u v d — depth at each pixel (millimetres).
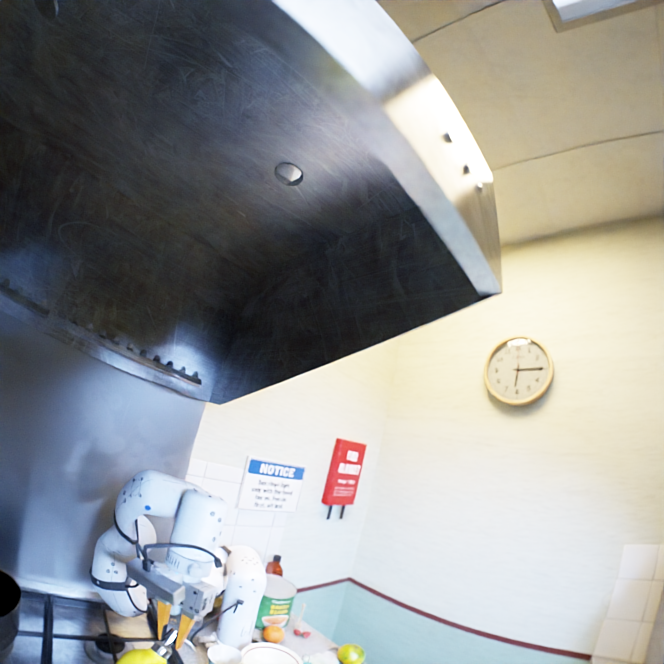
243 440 899
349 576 1164
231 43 278
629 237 911
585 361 923
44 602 304
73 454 518
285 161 490
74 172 518
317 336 566
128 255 649
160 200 646
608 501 657
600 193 893
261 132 434
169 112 396
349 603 1084
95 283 583
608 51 402
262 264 863
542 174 948
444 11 513
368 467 1336
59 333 508
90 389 581
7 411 402
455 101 803
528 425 992
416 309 430
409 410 1399
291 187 552
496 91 714
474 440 1119
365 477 1314
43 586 330
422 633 814
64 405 523
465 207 270
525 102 709
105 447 587
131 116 398
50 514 428
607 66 446
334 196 554
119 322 627
